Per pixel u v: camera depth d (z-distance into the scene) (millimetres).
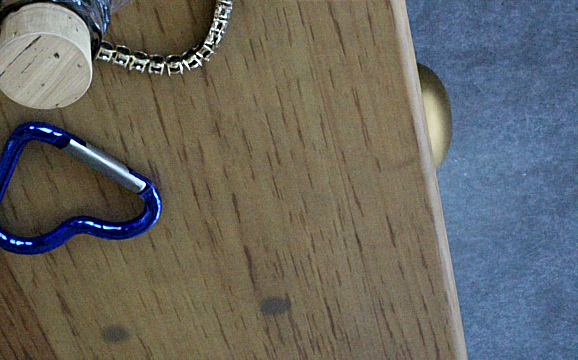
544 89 1555
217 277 411
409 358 444
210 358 438
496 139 1604
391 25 349
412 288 420
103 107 362
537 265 1763
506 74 1536
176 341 431
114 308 418
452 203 1674
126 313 420
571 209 1695
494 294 1797
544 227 1714
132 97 361
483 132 1595
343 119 371
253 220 395
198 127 369
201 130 370
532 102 1567
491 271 1765
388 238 404
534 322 1844
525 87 1551
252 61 355
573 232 1724
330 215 396
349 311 426
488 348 1876
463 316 1824
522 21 1485
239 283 414
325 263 410
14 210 387
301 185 387
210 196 388
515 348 1880
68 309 417
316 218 396
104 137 370
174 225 395
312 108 367
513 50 1512
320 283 416
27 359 433
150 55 351
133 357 435
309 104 366
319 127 372
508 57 1519
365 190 390
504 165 1634
